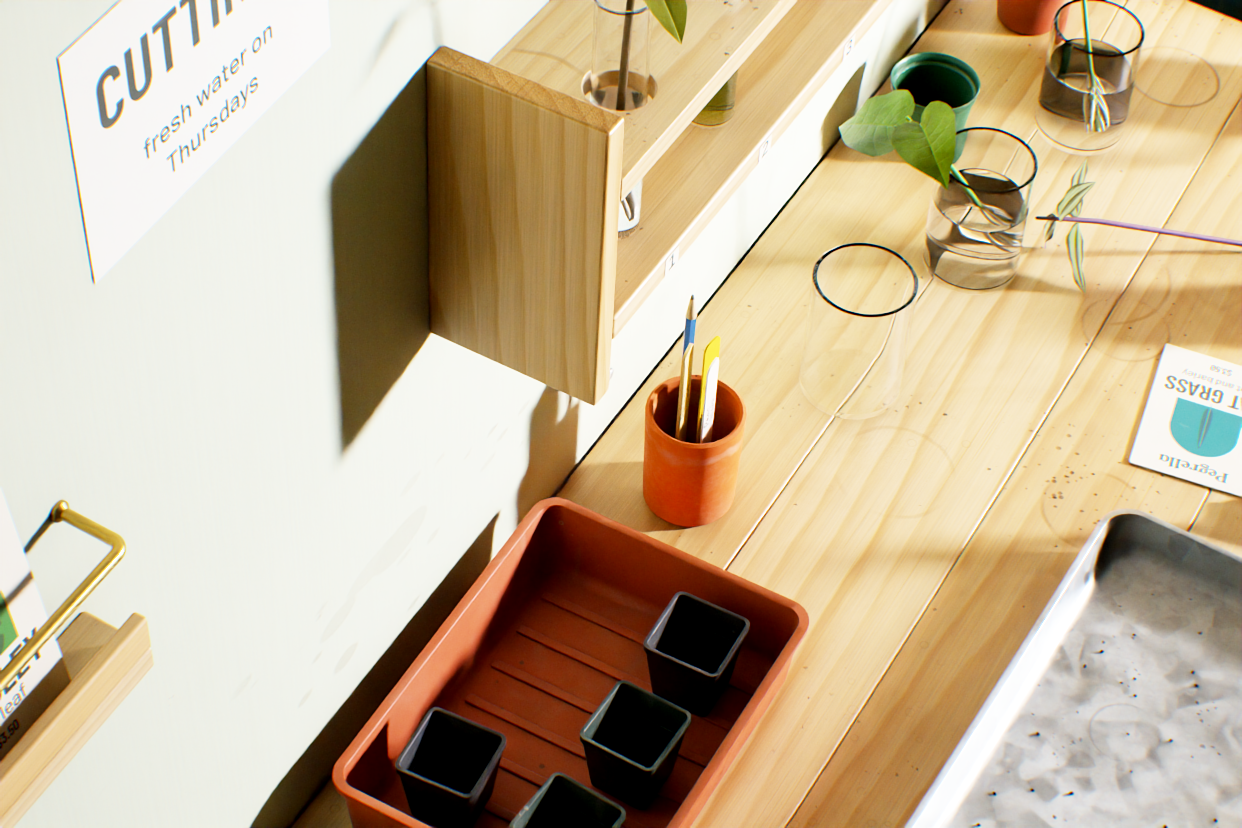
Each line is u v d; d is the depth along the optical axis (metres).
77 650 1.115
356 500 1.357
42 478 1.055
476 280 1.307
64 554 1.097
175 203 1.065
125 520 1.136
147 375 1.102
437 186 1.276
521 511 1.590
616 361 1.637
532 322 1.305
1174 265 1.799
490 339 1.331
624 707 1.475
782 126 1.415
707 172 1.375
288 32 1.092
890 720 1.520
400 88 1.211
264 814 1.412
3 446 1.017
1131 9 2.000
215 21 1.034
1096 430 1.687
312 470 1.293
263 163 1.120
